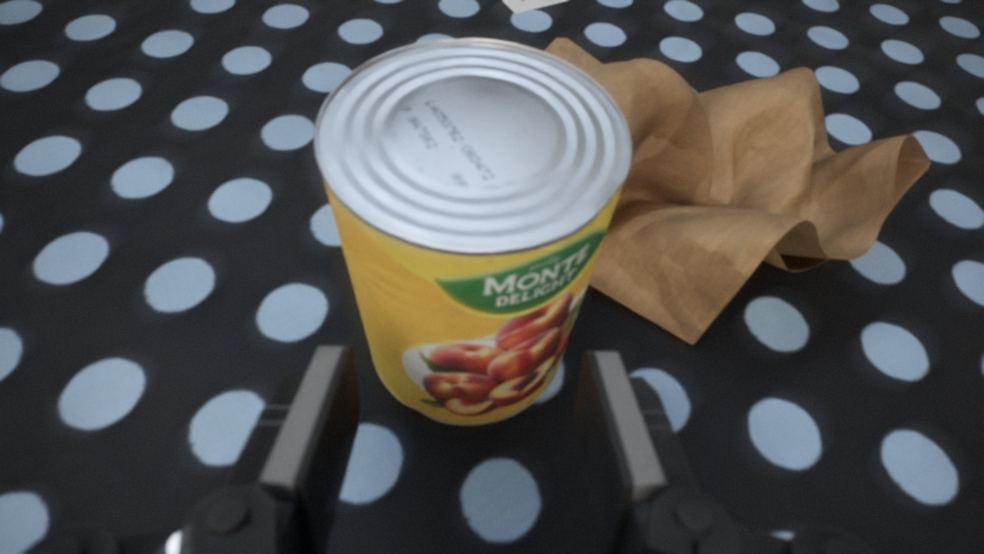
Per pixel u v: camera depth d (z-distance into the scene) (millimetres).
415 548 170
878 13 385
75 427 184
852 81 334
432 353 150
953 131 312
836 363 218
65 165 251
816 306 234
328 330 211
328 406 96
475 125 133
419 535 172
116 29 313
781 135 249
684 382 209
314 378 103
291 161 262
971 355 225
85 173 249
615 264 217
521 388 178
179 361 200
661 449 96
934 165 293
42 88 280
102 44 304
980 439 204
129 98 280
